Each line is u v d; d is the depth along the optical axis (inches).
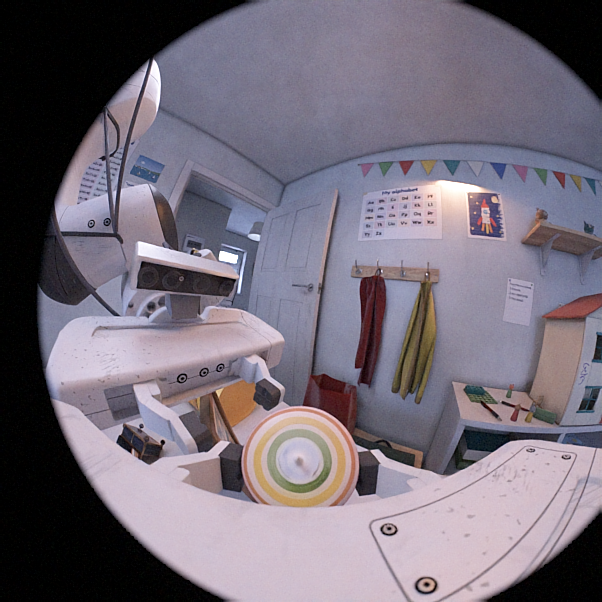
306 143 35.47
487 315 25.61
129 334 2.03
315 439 2.22
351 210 40.28
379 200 36.72
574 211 15.04
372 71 14.24
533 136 14.64
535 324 20.94
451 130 24.43
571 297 16.95
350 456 2.14
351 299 38.67
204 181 30.81
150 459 3.85
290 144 35.45
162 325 3.20
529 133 14.65
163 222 4.07
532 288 21.46
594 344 7.94
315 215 41.07
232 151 33.50
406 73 13.56
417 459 24.72
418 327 27.62
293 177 51.38
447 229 29.55
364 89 18.71
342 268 40.33
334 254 41.73
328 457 2.03
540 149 16.38
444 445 17.82
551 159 15.75
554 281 19.07
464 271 27.93
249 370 4.61
